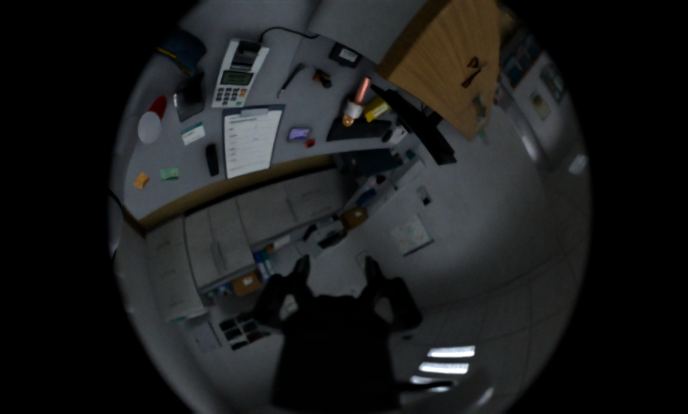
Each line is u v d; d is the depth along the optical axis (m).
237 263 1.221
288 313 1.593
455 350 0.903
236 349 0.860
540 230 0.651
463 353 0.806
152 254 0.552
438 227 1.714
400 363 1.234
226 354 0.881
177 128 0.194
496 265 1.158
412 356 1.242
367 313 0.108
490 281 1.228
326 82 0.393
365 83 0.484
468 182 1.303
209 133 0.312
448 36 0.091
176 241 0.862
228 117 0.325
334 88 0.496
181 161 0.277
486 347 0.616
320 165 2.336
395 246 2.316
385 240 2.439
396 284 0.139
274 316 0.100
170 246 0.785
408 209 1.986
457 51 0.119
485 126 0.954
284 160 0.694
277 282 0.129
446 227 1.630
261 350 1.174
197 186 0.410
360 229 2.737
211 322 0.992
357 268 2.367
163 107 0.095
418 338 1.506
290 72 0.343
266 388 0.874
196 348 0.639
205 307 0.874
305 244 2.158
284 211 1.743
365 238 2.700
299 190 1.968
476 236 1.343
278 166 1.766
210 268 1.026
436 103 0.249
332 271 2.162
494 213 1.128
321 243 2.047
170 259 0.736
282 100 0.420
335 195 2.211
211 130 0.310
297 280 0.137
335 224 2.012
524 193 0.794
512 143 0.787
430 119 0.536
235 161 0.486
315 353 0.054
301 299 0.109
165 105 0.103
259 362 1.065
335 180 2.340
